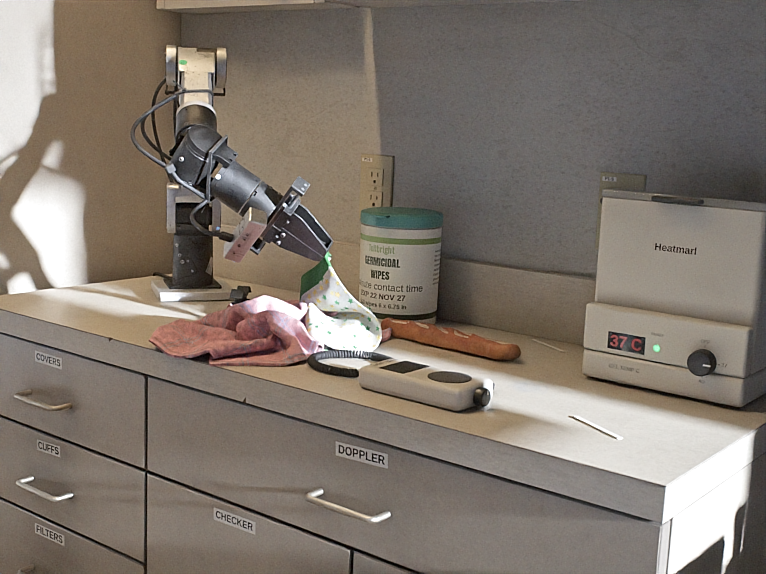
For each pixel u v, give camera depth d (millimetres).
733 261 1223
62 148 1856
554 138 1553
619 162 1492
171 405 1401
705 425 1158
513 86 1587
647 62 1450
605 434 1110
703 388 1241
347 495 1218
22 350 1611
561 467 1030
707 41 1395
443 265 1678
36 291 1785
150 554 1464
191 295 1752
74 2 1835
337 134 1814
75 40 1847
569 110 1533
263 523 1313
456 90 1652
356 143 1790
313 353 1374
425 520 1149
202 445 1370
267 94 1908
